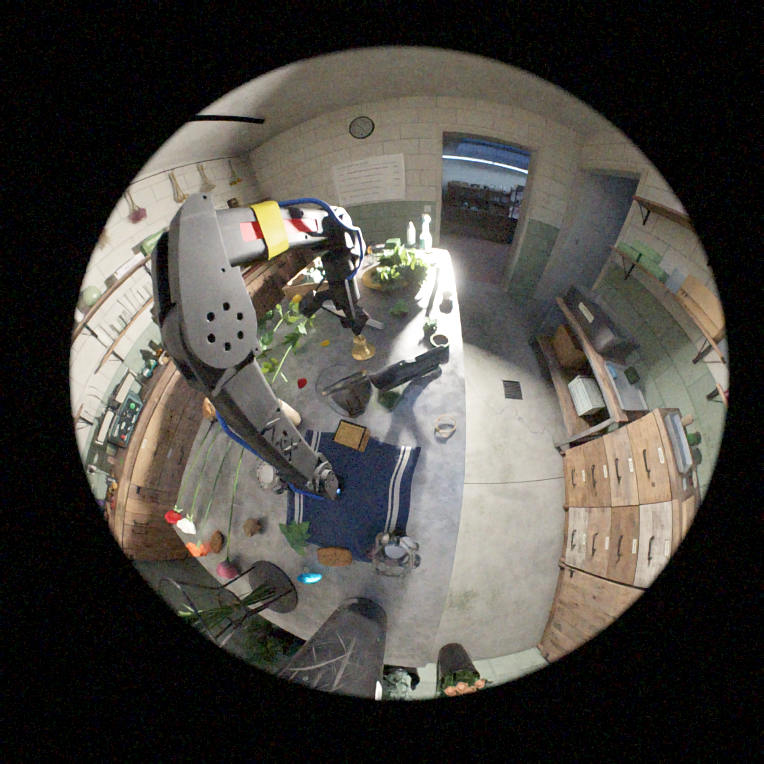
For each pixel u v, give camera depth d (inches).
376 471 13.34
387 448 14.43
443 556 8.92
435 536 10.00
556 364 49.79
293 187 51.51
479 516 34.36
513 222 153.42
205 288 2.28
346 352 20.96
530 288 83.89
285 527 9.64
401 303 24.52
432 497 11.90
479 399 53.88
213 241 2.04
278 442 5.99
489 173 110.08
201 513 8.83
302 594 6.32
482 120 20.21
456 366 18.91
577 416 38.22
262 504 11.07
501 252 139.15
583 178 22.58
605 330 26.34
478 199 142.59
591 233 41.80
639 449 13.28
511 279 83.33
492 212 142.76
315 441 14.90
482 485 39.14
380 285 25.13
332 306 27.11
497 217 140.11
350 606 5.49
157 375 23.37
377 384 15.84
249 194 44.02
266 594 4.90
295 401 17.46
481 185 126.05
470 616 16.30
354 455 14.16
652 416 11.85
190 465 11.96
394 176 49.57
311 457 8.50
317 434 15.29
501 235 156.77
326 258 10.12
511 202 132.24
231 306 3.16
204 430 15.09
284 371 19.95
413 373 16.98
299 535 9.37
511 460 41.84
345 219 8.10
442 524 10.53
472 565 26.43
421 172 47.04
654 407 16.35
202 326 2.44
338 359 20.42
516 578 21.18
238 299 3.33
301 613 4.93
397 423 15.74
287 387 18.55
